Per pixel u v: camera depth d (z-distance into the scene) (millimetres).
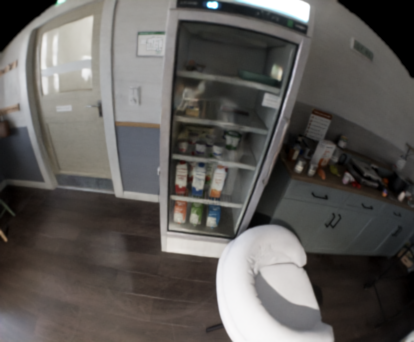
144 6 877
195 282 1540
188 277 1565
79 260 1521
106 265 1535
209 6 508
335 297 1512
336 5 543
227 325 790
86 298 1298
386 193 1199
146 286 1459
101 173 2057
